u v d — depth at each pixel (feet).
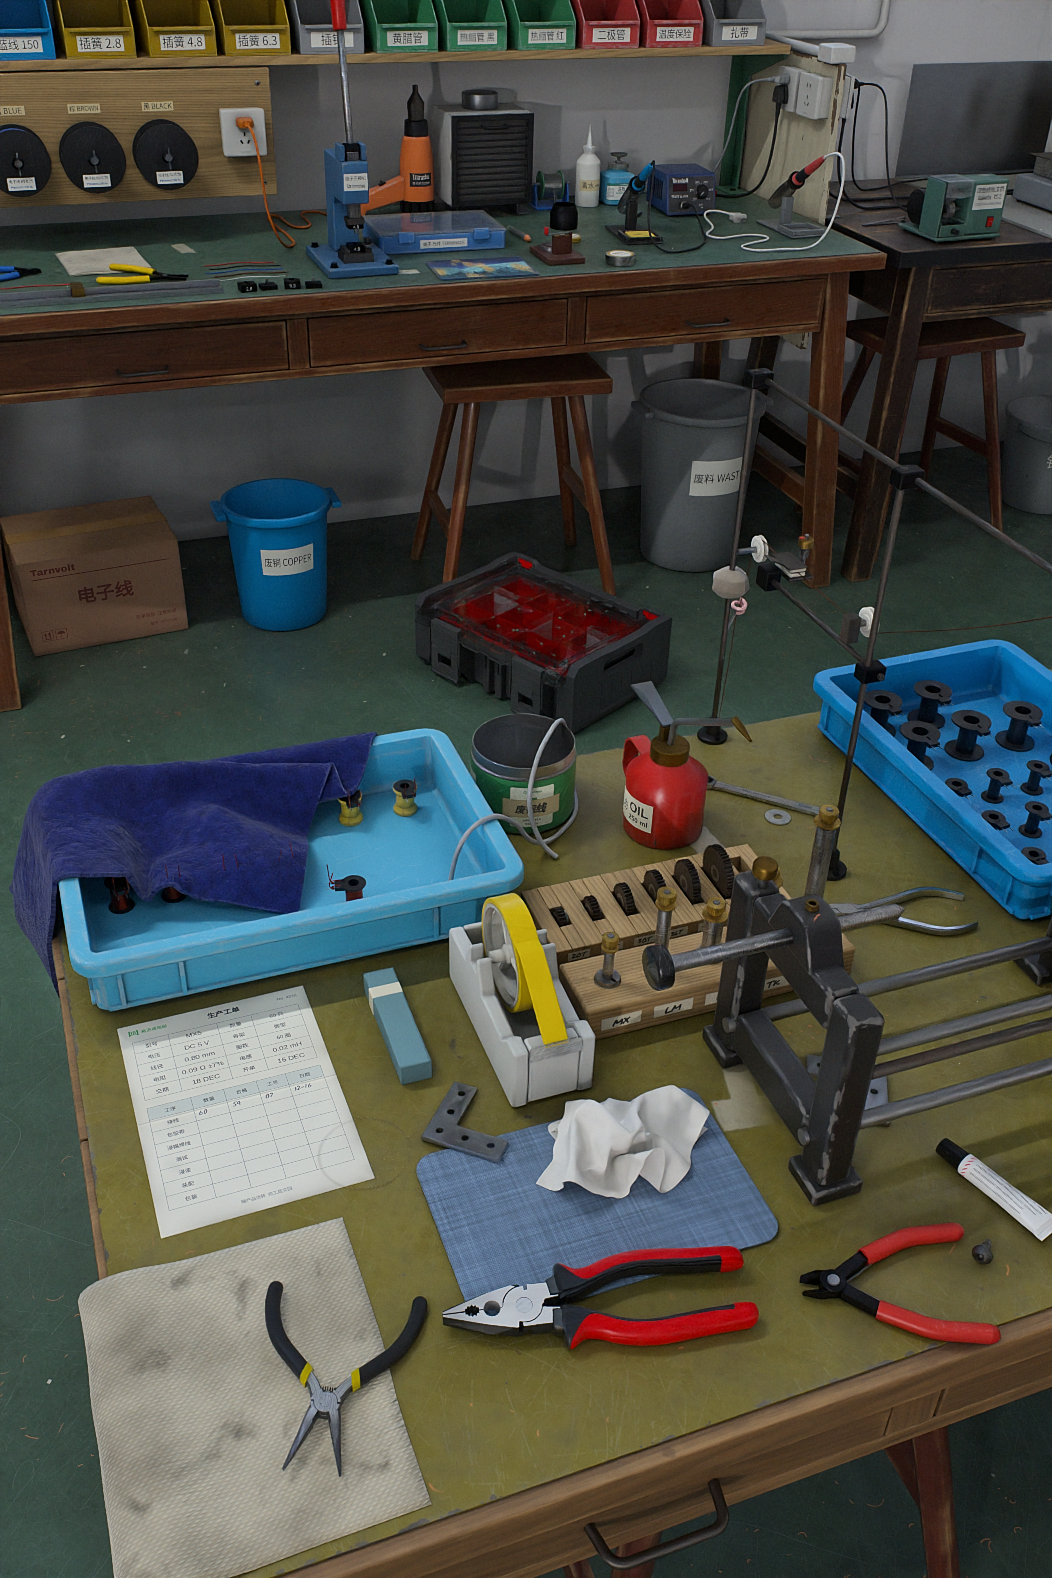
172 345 8.576
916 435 13.633
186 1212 3.128
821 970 3.027
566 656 9.101
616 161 10.712
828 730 4.802
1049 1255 3.097
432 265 9.162
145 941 3.818
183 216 10.140
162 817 4.080
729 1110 3.422
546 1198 3.178
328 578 11.105
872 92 11.573
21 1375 5.395
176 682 9.717
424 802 4.392
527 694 9.254
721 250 9.738
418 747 4.402
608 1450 2.698
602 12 10.331
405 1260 3.041
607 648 9.211
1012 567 11.608
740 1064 3.551
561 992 3.512
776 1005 3.516
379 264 8.968
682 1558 4.891
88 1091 3.418
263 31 9.056
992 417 11.562
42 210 9.908
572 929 3.866
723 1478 3.082
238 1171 3.226
